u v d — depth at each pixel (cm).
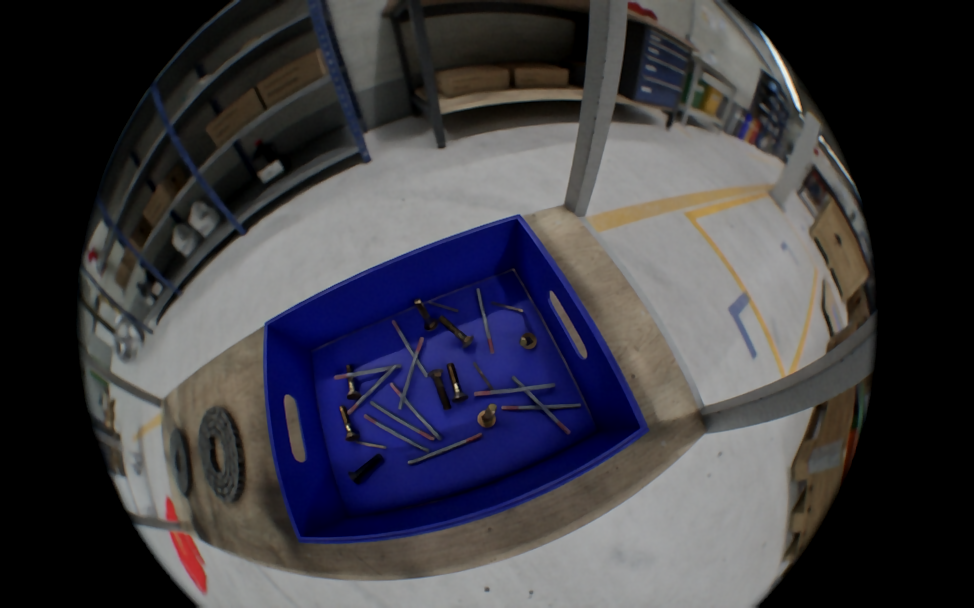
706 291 61.5
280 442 21.6
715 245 69.8
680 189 85.8
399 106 127.7
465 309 38.1
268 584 25.6
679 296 61.7
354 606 28.9
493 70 88.6
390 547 24.1
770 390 14.7
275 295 74.9
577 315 25.6
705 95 107.9
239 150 89.4
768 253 67.0
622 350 34.3
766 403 14.7
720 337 54.2
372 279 30.4
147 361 71.1
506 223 31.3
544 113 124.0
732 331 54.2
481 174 91.8
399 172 98.9
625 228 74.5
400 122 133.0
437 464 28.7
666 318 59.2
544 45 106.1
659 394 30.6
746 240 70.9
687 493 37.4
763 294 57.9
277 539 22.3
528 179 88.4
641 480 25.5
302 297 72.7
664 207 79.4
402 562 22.9
